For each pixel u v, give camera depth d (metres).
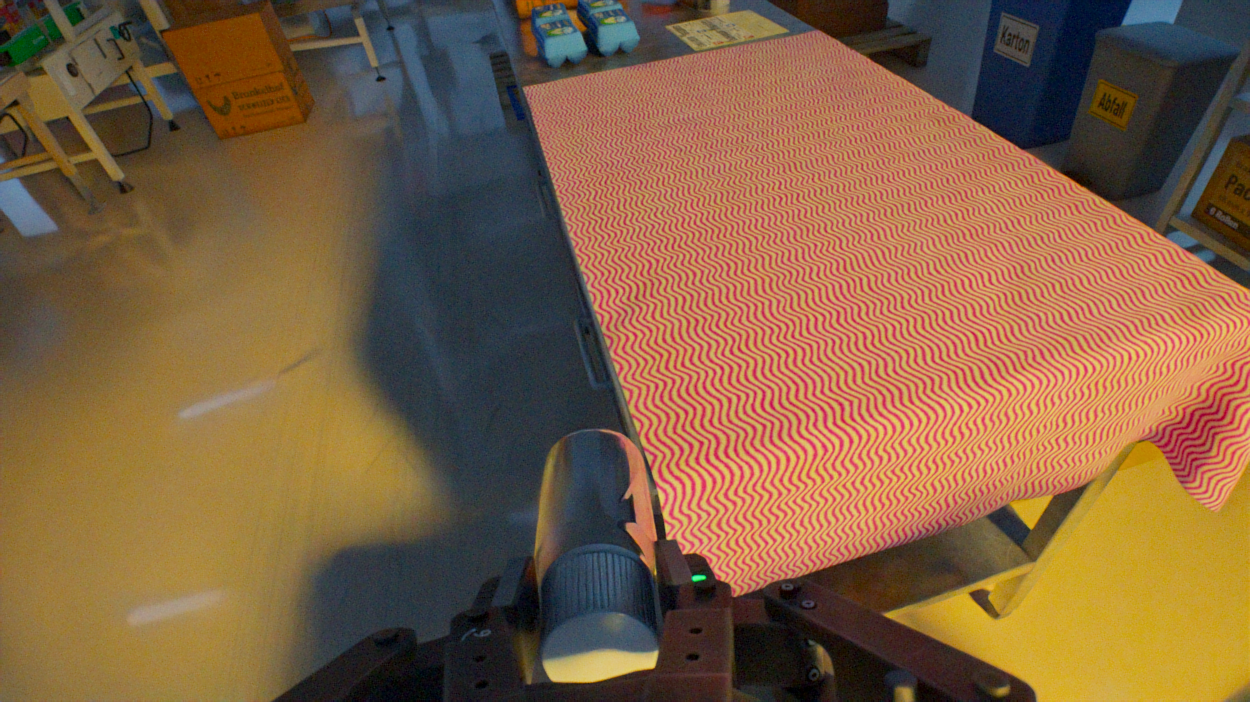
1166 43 1.918
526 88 1.350
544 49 1.388
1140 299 0.679
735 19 1.560
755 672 0.131
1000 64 2.492
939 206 0.852
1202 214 1.832
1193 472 0.761
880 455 0.610
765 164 0.988
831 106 1.123
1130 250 0.742
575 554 0.170
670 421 0.623
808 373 0.651
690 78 1.292
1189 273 0.698
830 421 0.596
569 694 0.103
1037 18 2.250
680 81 1.285
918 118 1.055
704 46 1.430
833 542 0.707
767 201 0.906
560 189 0.997
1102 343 0.631
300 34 5.162
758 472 0.578
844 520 0.679
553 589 0.164
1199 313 0.647
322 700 0.107
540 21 1.497
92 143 3.004
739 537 0.642
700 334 0.712
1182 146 2.091
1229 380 0.701
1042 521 1.005
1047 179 0.871
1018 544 1.073
